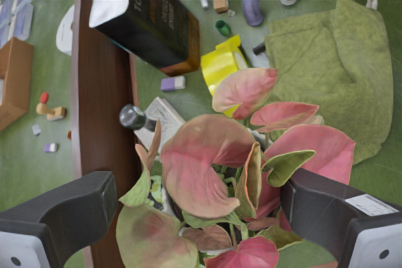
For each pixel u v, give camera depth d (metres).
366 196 0.101
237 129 0.117
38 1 0.928
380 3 0.396
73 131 0.454
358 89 0.305
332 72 0.368
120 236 0.130
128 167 0.531
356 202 0.098
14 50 0.775
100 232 0.118
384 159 0.359
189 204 0.107
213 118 0.110
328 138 0.145
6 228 0.065
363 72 0.311
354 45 0.355
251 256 0.137
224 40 0.508
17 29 0.895
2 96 0.882
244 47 0.488
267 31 0.475
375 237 0.062
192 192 0.113
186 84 0.523
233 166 0.132
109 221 0.124
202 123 0.109
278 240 0.161
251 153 0.118
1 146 0.825
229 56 0.389
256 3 0.457
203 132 0.113
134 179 0.535
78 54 0.494
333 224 0.106
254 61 0.475
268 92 0.131
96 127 0.487
